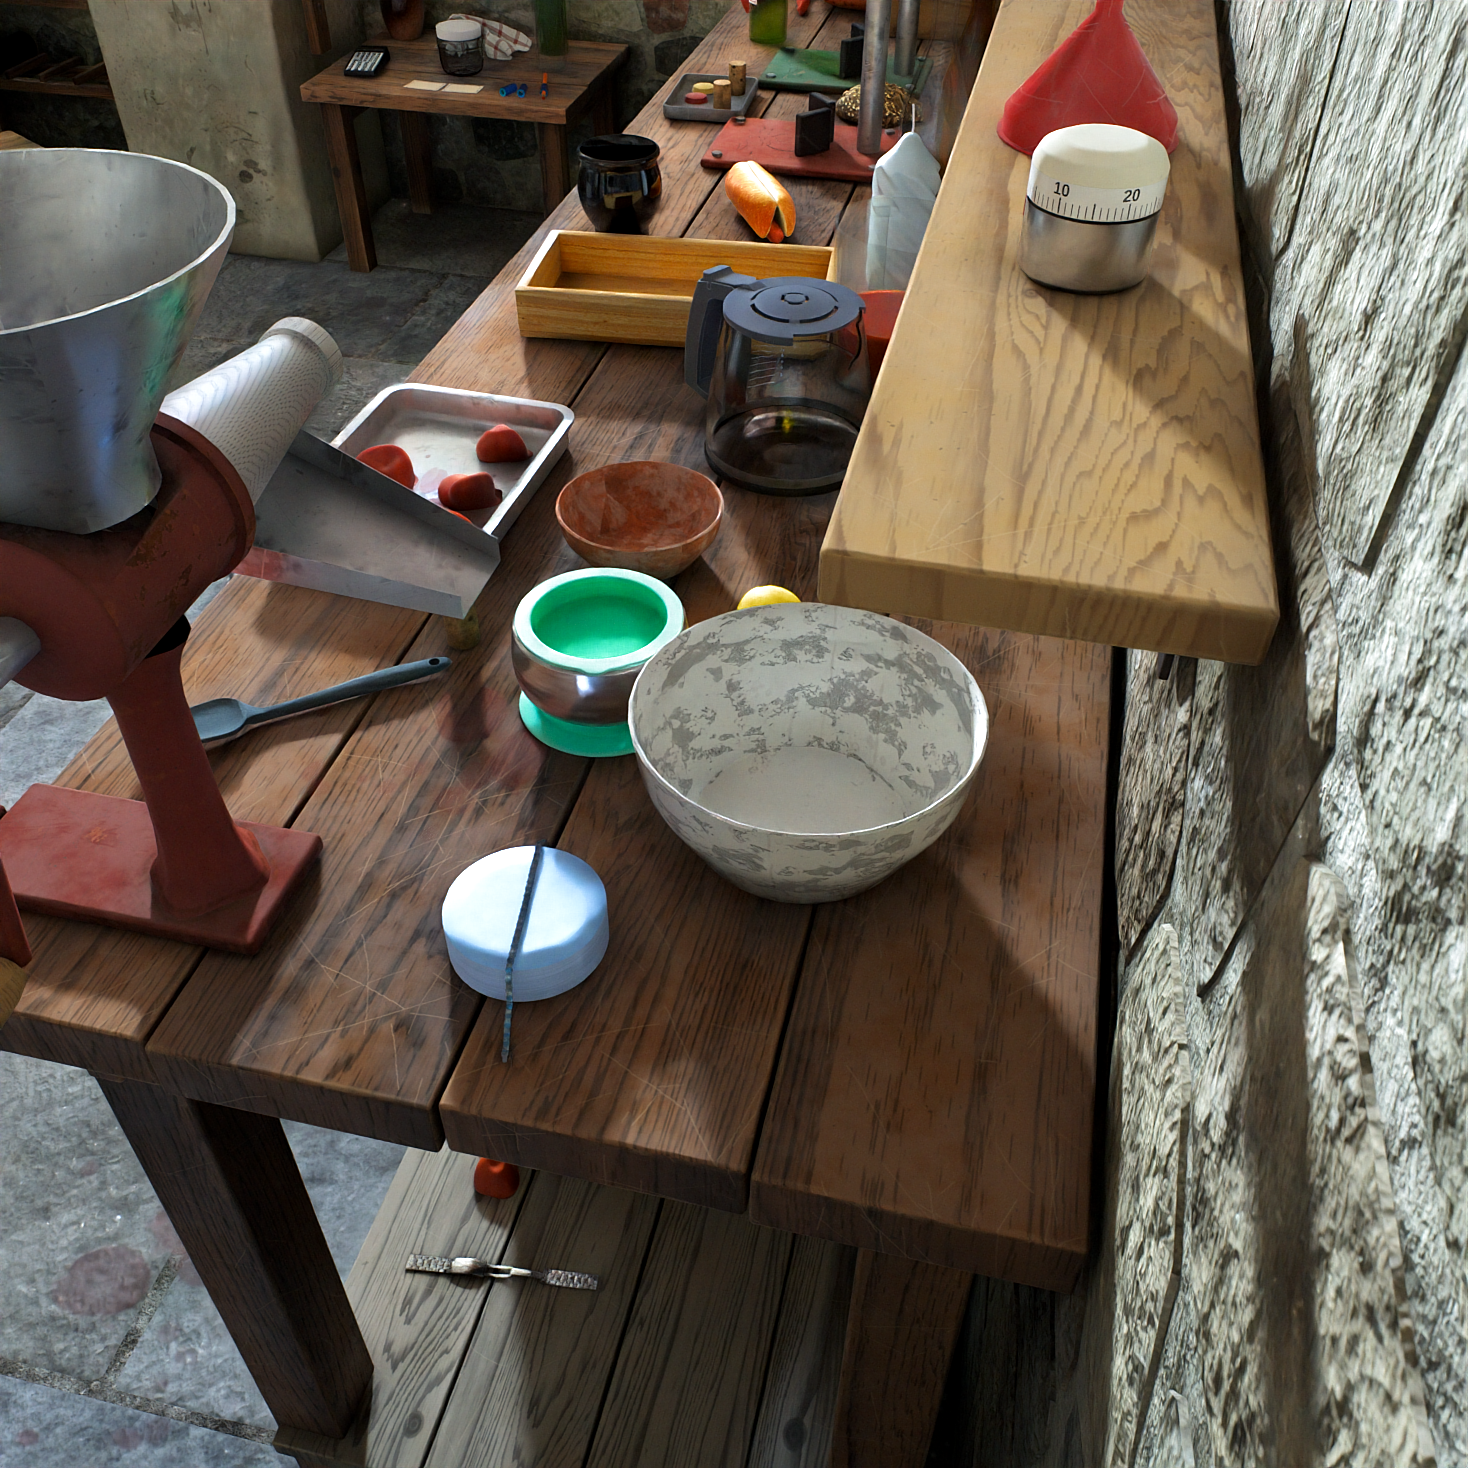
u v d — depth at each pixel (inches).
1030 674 38.14
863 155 67.67
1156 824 27.48
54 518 23.45
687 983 30.05
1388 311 16.45
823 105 68.02
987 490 20.17
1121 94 29.95
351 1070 28.32
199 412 27.40
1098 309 24.81
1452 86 15.29
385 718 36.61
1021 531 19.36
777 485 44.55
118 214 24.68
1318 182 22.37
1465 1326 9.97
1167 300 25.11
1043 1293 33.08
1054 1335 31.42
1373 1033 13.06
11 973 24.82
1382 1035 12.80
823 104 67.99
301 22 130.54
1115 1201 25.03
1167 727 27.94
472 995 29.78
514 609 40.29
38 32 151.80
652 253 55.99
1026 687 37.72
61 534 23.57
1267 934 17.14
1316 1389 12.61
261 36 126.67
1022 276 25.87
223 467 26.50
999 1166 26.75
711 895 31.98
